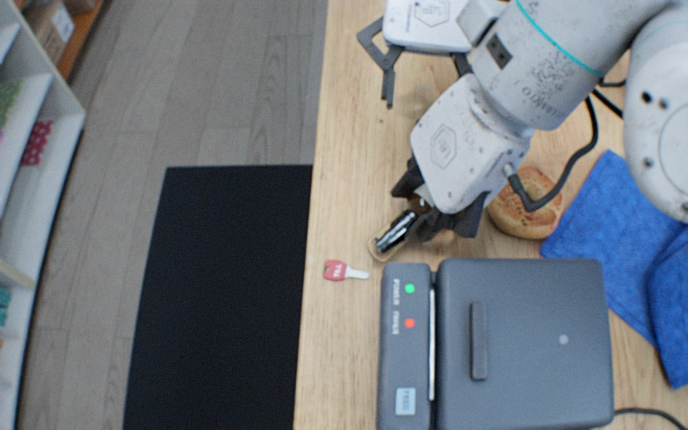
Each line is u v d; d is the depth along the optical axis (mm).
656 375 476
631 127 234
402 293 410
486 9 390
